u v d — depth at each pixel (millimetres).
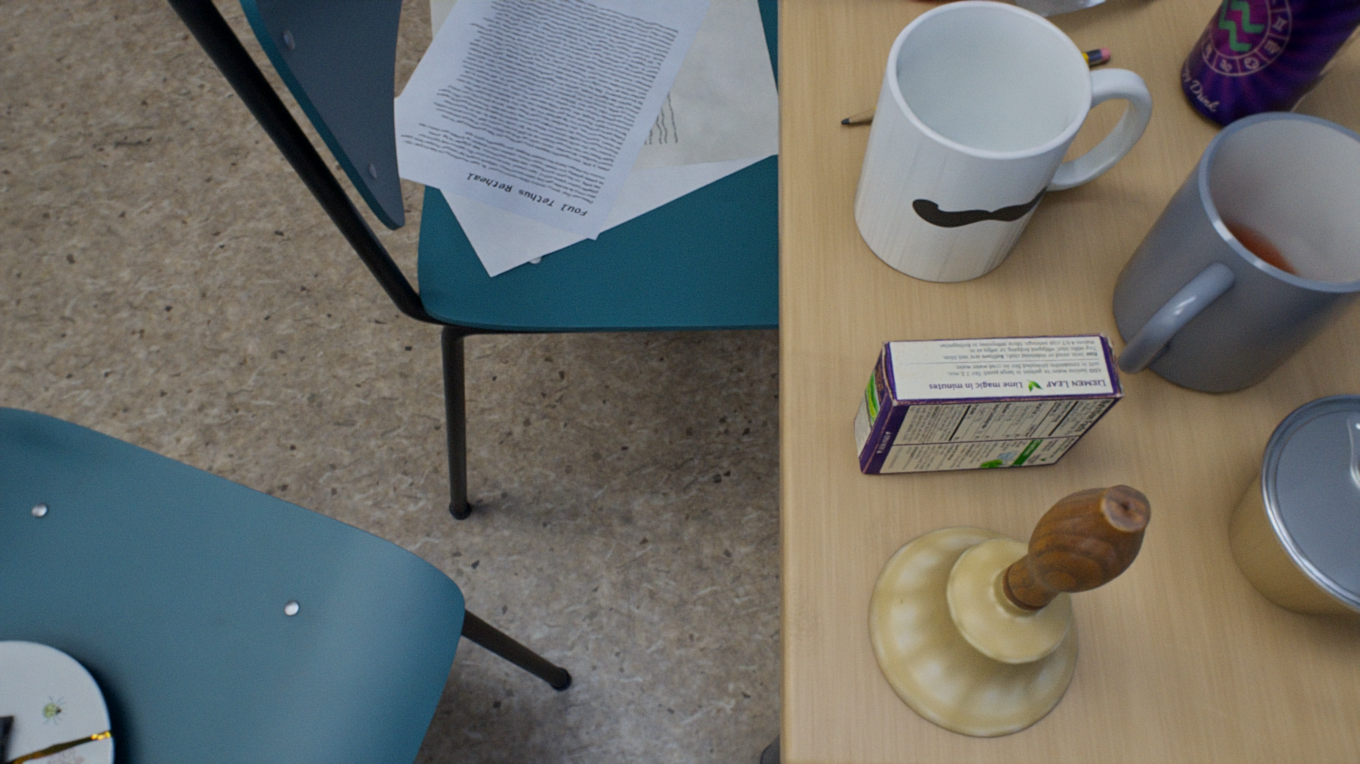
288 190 1386
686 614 1139
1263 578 396
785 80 525
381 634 679
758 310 783
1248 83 480
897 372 370
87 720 640
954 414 375
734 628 1133
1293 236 438
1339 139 395
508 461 1217
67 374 1262
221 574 694
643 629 1131
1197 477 431
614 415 1245
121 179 1391
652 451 1224
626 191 841
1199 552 416
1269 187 429
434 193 832
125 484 718
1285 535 362
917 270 466
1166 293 414
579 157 855
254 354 1276
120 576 695
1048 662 370
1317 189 416
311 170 624
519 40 906
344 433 1231
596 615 1138
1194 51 507
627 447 1226
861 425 419
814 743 383
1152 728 386
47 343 1280
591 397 1255
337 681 666
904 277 473
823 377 450
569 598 1146
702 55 906
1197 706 390
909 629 383
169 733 654
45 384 1256
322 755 649
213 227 1359
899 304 466
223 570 695
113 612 685
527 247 809
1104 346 377
